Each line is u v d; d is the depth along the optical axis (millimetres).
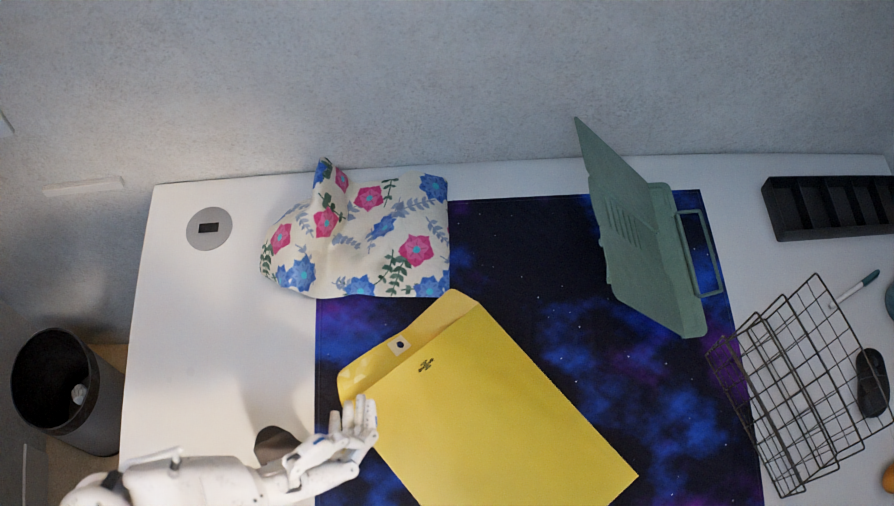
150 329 874
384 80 831
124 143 901
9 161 902
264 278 909
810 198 943
